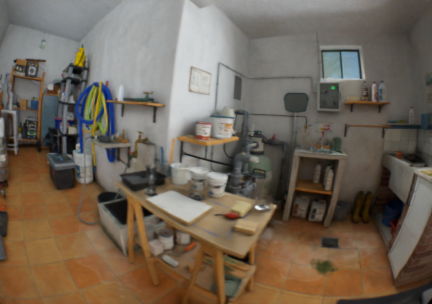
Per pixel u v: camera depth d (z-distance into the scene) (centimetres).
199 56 162.6
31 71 245.5
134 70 170.9
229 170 220.3
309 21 185.3
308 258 95.7
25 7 166.9
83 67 255.5
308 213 175.6
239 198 89.6
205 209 72.7
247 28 231.3
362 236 100.2
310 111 206.9
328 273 70.5
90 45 293.8
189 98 152.0
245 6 178.7
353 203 154.0
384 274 38.4
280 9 174.1
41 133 271.2
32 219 77.6
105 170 195.2
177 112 140.2
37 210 93.9
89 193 174.0
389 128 141.8
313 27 196.9
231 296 48.6
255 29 231.4
